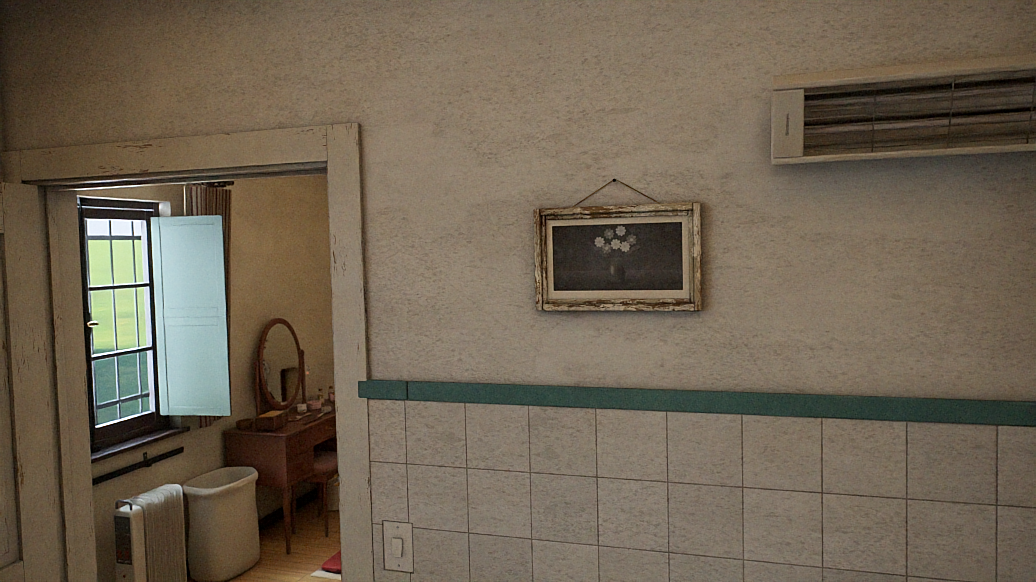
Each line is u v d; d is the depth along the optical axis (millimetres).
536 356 1674
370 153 1771
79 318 2244
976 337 1411
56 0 2029
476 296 1710
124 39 1968
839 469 1488
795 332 1508
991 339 1404
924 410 1431
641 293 1588
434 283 1739
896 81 1363
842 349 1483
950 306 1422
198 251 4231
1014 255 1385
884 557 1472
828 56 1462
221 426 4732
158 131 1951
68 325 2208
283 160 1827
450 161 1711
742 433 1541
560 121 1629
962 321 1417
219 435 4714
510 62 1656
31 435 2027
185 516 4429
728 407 1540
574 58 1612
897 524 1462
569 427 1651
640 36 1568
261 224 5131
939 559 1443
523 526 1696
